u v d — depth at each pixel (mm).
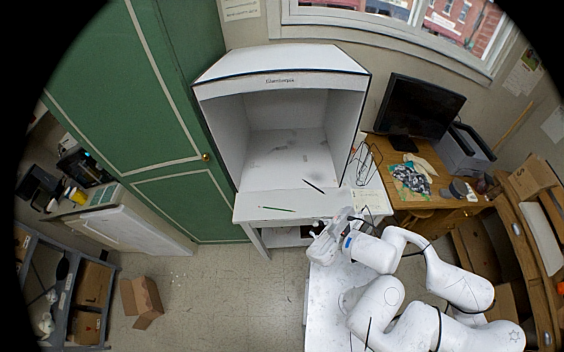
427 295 1233
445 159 904
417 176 826
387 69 674
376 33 510
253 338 1111
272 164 851
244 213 725
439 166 918
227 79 339
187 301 1208
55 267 674
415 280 1301
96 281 949
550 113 437
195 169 626
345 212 409
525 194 602
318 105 867
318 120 958
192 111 409
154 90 322
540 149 617
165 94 343
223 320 1161
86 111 273
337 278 662
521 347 122
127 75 254
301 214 724
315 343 549
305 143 931
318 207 740
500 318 714
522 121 700
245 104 823
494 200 816
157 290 1217
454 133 782
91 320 808
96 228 810
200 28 330
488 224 1298
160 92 333
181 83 327
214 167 633
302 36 545
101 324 898
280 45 537
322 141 942
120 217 682
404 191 801
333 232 384
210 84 341
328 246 462
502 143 966
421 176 827
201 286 1274
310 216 720
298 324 1169
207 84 339
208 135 519
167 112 394
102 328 884
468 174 857
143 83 292
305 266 1376
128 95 302
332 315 596
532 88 440
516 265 933
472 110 781
